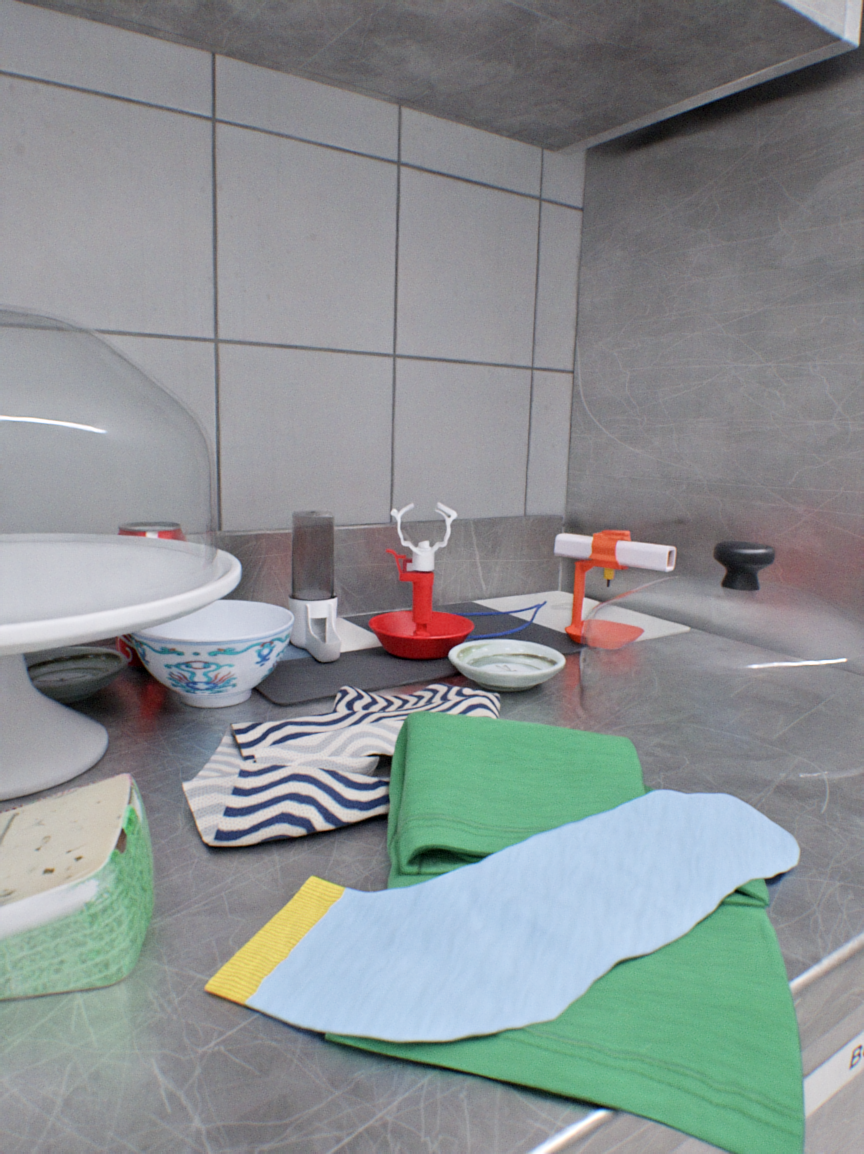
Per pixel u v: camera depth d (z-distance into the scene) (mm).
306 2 587
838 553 708
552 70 691
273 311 752
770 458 759
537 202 904
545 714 565
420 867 343
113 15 608
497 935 298
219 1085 236
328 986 273
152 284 685
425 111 794
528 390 946
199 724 525
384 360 829
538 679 596
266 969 285
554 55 662
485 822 366
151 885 324
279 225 739
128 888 286
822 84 678
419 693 592
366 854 372
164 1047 250
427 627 740
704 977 284
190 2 589
